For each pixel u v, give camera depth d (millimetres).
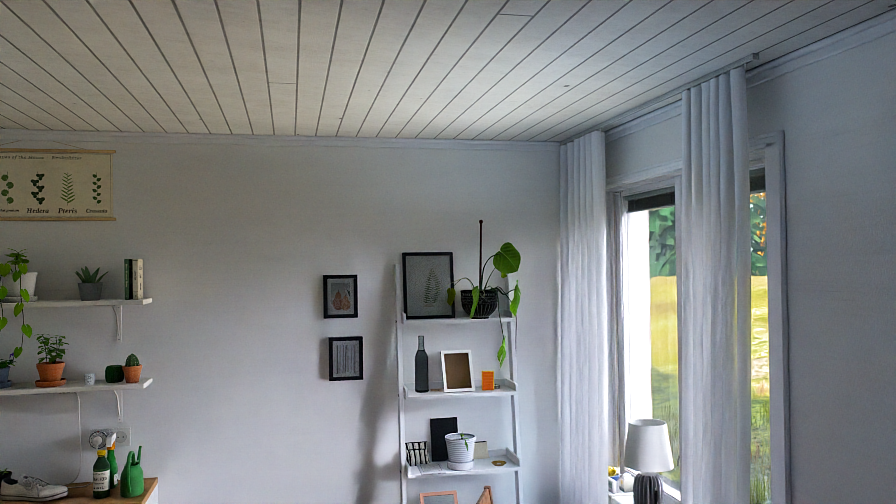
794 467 2251
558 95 2715
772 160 2313
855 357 2003
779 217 2273
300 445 3493
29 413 3250
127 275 3198
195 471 3392
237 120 3100
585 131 3430
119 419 3322
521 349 3730
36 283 3264
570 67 2325
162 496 3361
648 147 3144
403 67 2299
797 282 2229
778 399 2297
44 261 3272
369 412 3564
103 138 3317
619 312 3651
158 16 1800
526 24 1899
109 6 1727
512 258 3303
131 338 3343
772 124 2336
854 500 2012
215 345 3419
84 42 2000
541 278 3759
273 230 3483
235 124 3187
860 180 1978
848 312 2026
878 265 1921
